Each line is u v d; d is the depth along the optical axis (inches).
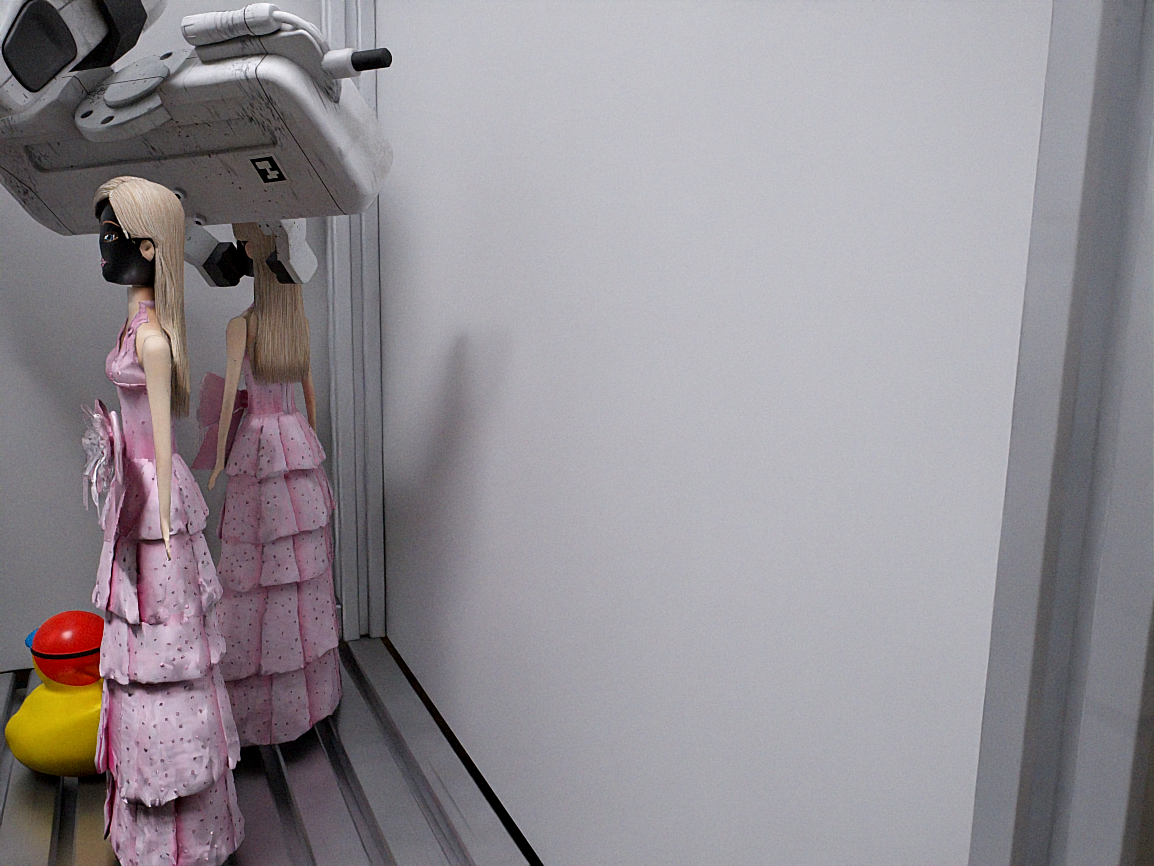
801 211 9.98
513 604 18.36
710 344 11.68
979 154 7.89
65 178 18.95
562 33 14.93
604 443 14.44
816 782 10.31
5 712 23.23
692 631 12.45
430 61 21.08
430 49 21.03
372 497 27.15
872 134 8.99
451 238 20.47
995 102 7.72
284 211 18.02
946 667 8.54
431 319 22.14
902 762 9.11
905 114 8.60
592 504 14.94
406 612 25.79
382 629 27.93
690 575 12.41
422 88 21.73
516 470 17.81
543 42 15.60
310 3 25.46
